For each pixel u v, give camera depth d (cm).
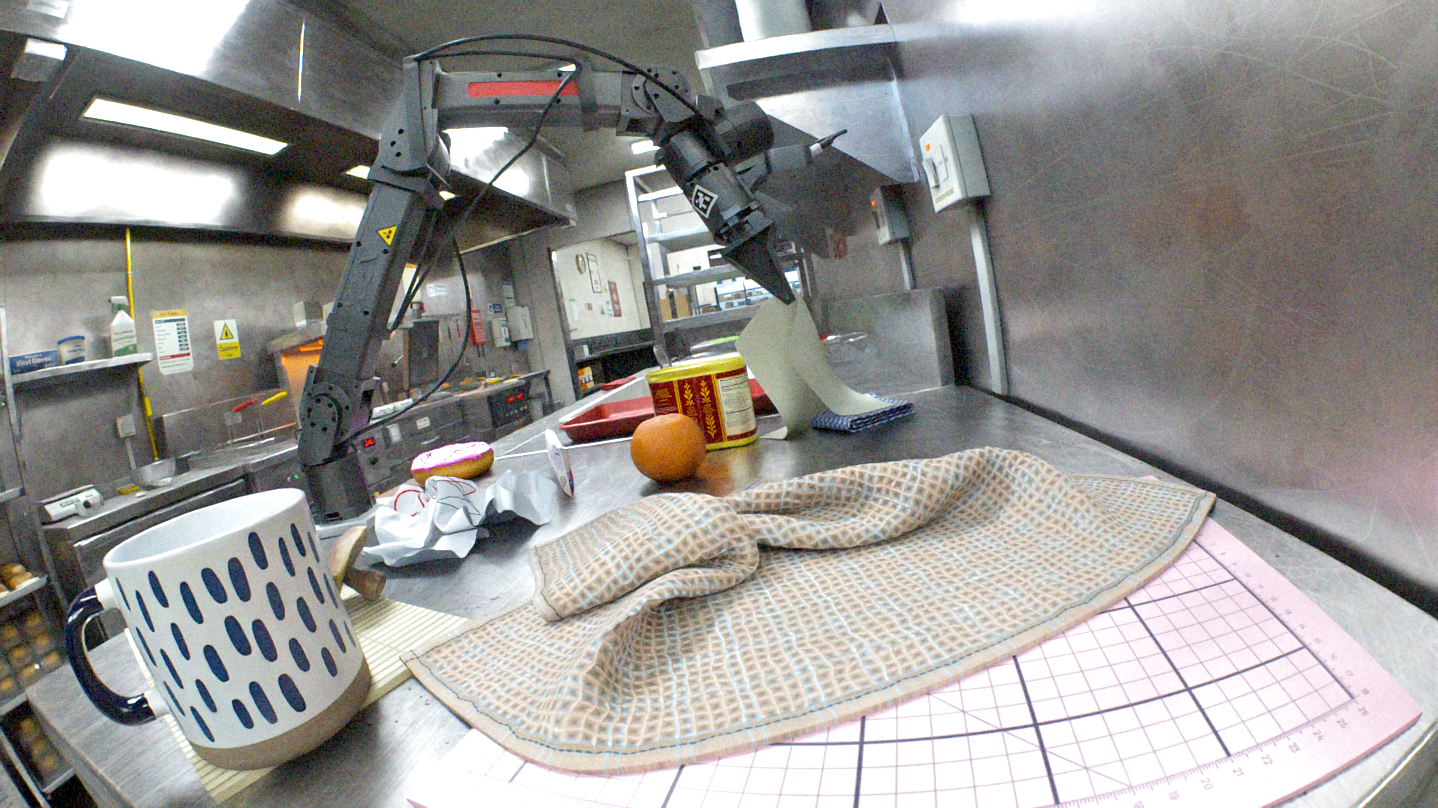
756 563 24.0
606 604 23.7
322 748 14.5
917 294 66.1
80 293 118.0
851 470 26.4
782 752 13.4
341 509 44.4
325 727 14.3
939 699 14.0
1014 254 43.6
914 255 77.0
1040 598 16.9
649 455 43.3
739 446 53.1
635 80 48.2
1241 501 18.7
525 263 554.1
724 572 23.1
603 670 16.8
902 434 45.7
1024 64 31.9
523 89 45.9
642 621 21.1
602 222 538.6
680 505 25.3
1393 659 5.6
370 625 24.1
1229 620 11.7
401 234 44.6
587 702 15.5
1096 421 34.1
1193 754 8.0
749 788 12.2
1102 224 28.7
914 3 47.9
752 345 50.2
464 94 44.3
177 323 173.6
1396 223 7.3
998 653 14.8
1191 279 21.1
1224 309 18.9
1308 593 10.6
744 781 12.5
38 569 85.3
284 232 243.6
